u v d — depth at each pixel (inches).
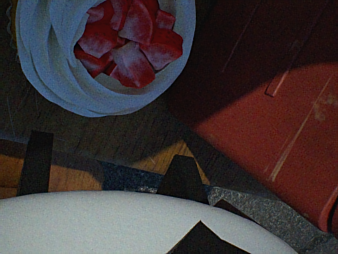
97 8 4.77
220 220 2.09
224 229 2.02
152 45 5.18
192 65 7.49
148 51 5.26
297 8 5.91
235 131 6.15
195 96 7.16
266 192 10.84
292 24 5.89
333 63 5.18
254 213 59.82
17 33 5.16
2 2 6.02
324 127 5.01
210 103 6.79
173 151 8.72
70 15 4.58
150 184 47.98
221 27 7.15
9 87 6.55
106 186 45.00
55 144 7.34
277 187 5.32
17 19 5.09
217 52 7.03
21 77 6.57
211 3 7.72
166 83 5.77
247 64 6.37
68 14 4.55
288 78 5.66
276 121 5.60
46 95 5.58
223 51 6.92
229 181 9.97
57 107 7.06
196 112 7.01
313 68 5.39
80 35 4.77
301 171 5.08
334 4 5.44
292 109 5.45
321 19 5.52
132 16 5.08
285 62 5.72
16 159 19.74
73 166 21.40
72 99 5.33
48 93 5.36
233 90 6.45
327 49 5.31
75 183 21.88
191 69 7.48
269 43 6.14
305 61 5.52
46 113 7.01
